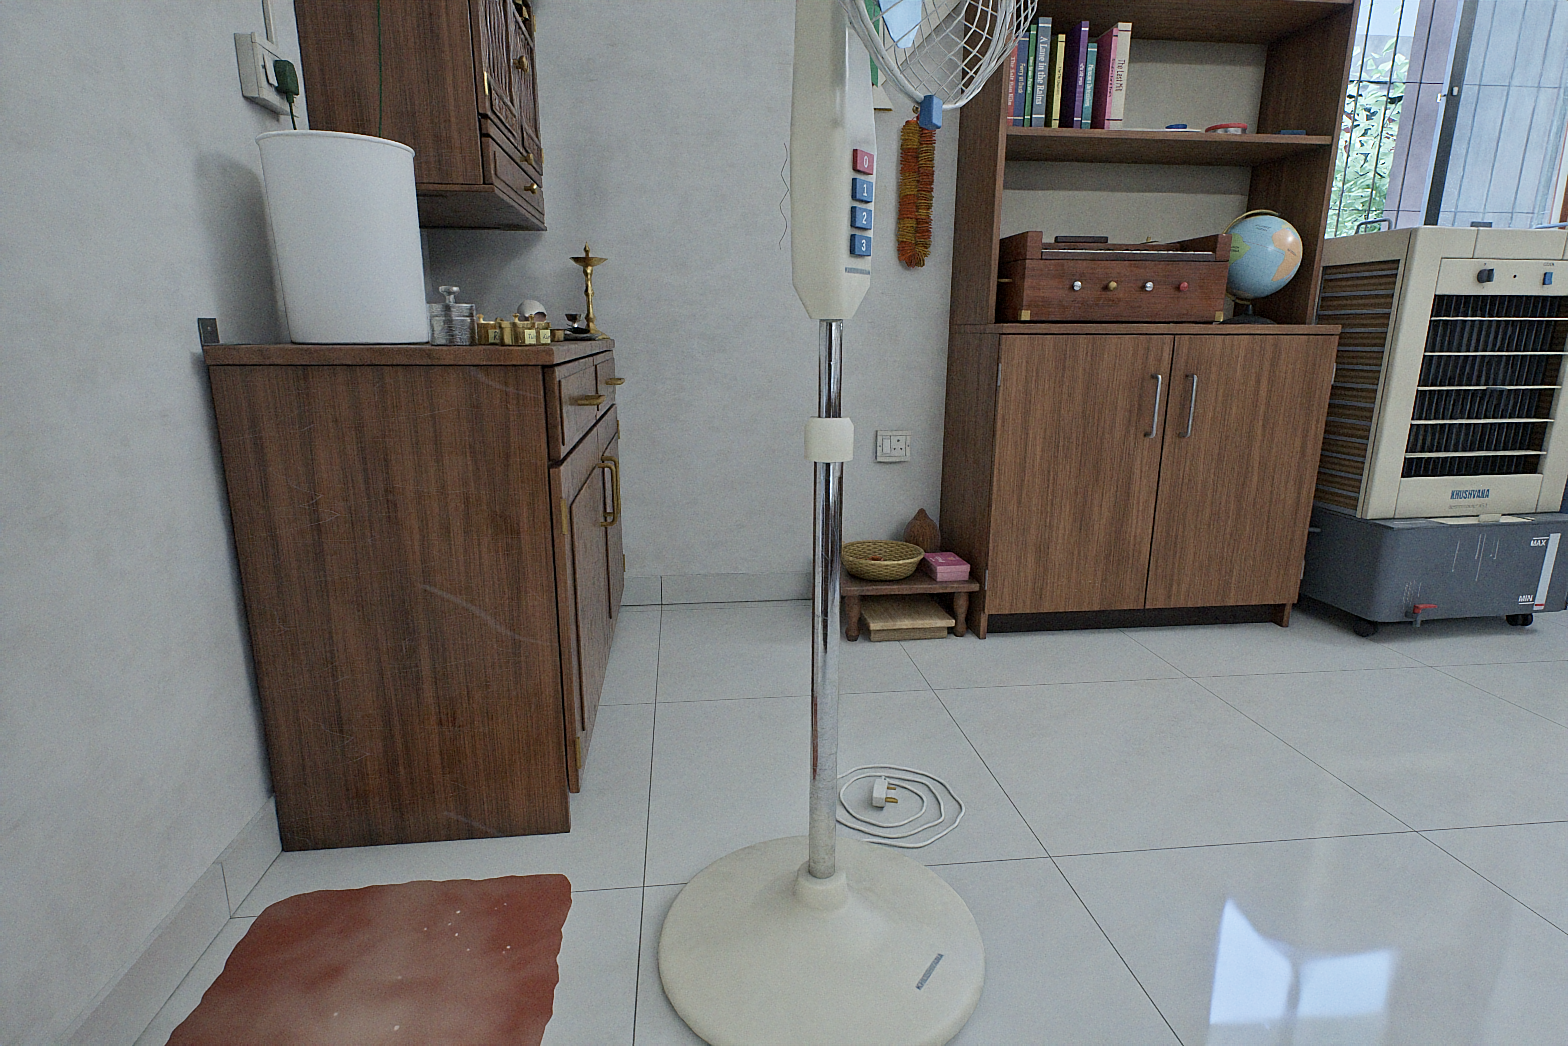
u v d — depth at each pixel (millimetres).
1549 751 1575
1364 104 6848
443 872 1208
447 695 1226
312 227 1124
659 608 2353
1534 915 1132
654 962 1037
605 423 1876
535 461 1162
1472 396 2355
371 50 1420
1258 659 2006
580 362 1444
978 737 1614
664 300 2202
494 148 1516
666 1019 952
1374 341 2060
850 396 2321
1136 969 1030
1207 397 2025
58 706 835
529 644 1223
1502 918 1126
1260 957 1052
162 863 992
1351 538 2136
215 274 1135
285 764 1221
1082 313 1954
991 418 2005
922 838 1292
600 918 1114
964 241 2164
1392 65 2781
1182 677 1899
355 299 1156
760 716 1697
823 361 881
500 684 1232
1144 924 1108
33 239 818
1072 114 1980
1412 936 1091
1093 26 2092
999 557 2058
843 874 1032
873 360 2305
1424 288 1963
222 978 1010
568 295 2170
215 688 1110
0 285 777
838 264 826
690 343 2236
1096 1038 930
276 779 1225
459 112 1457
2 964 762
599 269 2164
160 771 991
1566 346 2085
